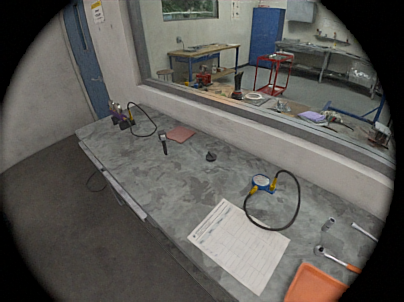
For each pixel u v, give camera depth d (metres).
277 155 0.810
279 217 0.628
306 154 0.703
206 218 0.643
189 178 0.802
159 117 1.284
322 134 0.686
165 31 3.347
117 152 0.983
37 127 2.486
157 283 1.222
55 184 2.042
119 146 1.027
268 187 0.731
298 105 1.341
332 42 4.217
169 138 1.050
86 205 1.790
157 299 1.139
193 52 3.444
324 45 4.418
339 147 0.643
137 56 1.296
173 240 0.595
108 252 1.407
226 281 0.481
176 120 1.235
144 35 1.228
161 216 0.660
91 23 1.427
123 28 1.137
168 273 1.276
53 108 2.555
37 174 2.199
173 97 1.173
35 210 1.740
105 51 1.501
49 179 2.115
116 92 1.780
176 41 3.636
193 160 0.897
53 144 2.759
